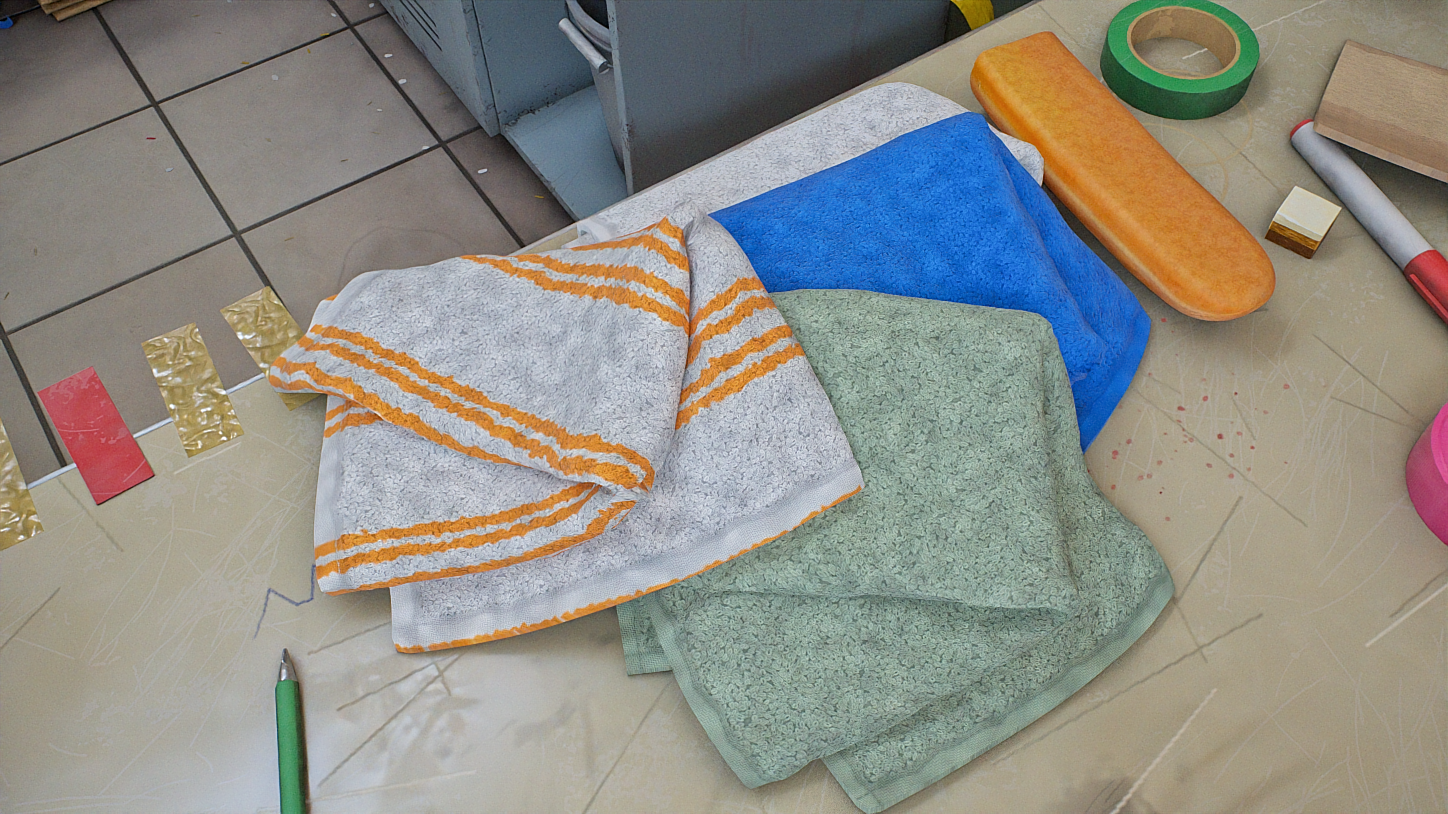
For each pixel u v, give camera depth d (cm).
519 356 53.0
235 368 160.8
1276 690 48.9
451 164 180.5
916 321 50.0
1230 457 54.7
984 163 54.3
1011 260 53.6
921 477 48.2
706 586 48.2
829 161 60.4
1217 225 57.1
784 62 142.0
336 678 49.5
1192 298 55.6
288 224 174.3
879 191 54.7
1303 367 57.3
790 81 144.8
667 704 48.8
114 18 198.5
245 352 162.2
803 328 50.3
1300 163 64.4
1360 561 51.9
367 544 50.3
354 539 50.5
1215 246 56.5
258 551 52.6
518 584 50.0
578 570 49.1
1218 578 51.5
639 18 125.5
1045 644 49.2
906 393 48.9
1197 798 46.6
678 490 47.7
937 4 150.4
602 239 58.6
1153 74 65.6
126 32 196.7
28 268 170.3
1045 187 63.7
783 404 47.5
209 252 171.6
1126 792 46.7
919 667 47.4
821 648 47.7
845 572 47.2
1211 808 46.4
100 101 188.2
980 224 54.0
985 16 119.6
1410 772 47.1
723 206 59.0
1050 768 47.2
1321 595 51.1
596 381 48.5
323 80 190.4
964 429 48.4
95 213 175.7
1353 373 57.1
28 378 160.2
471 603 50.3
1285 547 52.3
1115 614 49.9
